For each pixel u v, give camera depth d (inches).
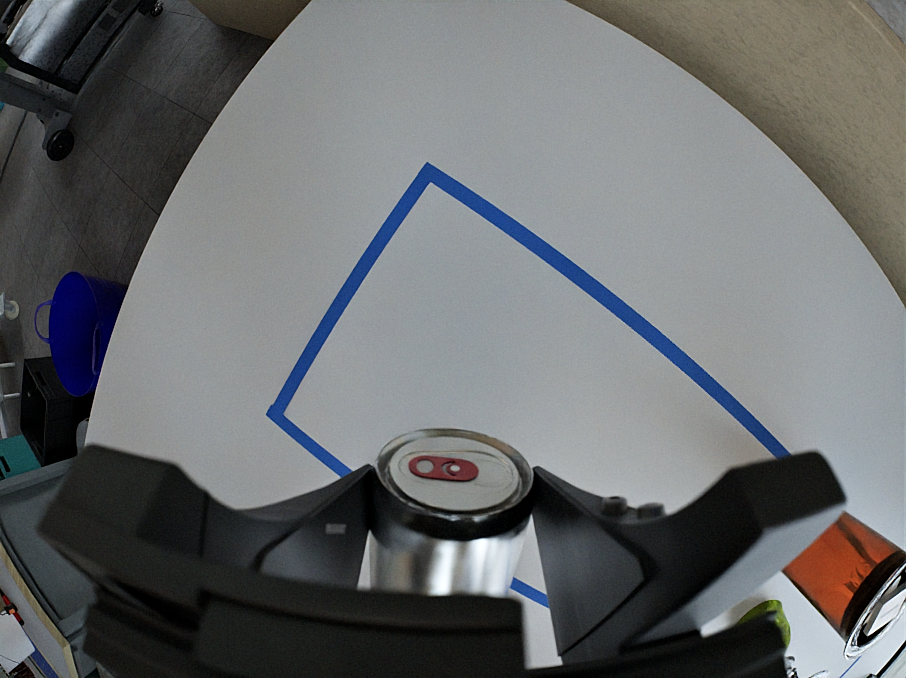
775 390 12.43
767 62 11.37
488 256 13.76
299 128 14.54
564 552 3.98
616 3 14.50
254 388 15.13
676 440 13.07
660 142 12.76
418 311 14.13
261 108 14.77
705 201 12.62
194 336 15.50
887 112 7.55
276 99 14.66
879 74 6.55
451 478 5.17
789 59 10.19
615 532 2.86
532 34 13.18
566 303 13.47
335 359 14.60
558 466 13.68
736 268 12.55
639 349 13.18
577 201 13.28
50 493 37.07
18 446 41.99
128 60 52.14
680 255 12.85
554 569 4.30
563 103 13.18
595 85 12.98
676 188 12.76
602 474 13.47
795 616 12.13
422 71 13.81
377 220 14.22
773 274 12.31
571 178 13.28
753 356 12.55
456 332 13.99
